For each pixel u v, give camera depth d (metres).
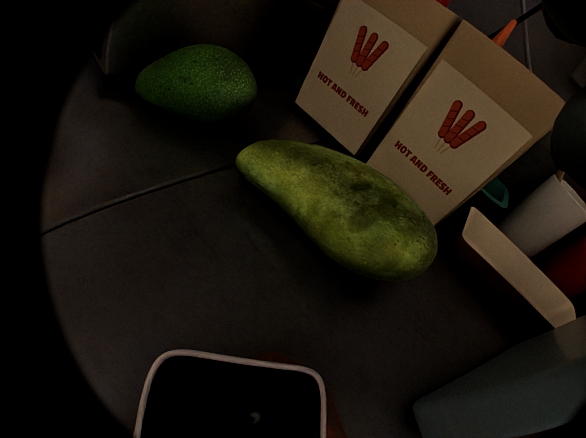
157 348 0.105
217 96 0.173
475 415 0.101
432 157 0.222
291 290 0.155
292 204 0.157
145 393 0.085
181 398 0.091
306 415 0.109
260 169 0.164
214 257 0.145
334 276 0.176
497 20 0.332
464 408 0.105
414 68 0.209
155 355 0.103
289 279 0.159
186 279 0.130
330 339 0.148
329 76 0.248
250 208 0.177
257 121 0.243
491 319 0.229
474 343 0.200
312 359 0.136
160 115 0.188
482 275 0.235
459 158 0.210
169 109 0.178
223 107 0.180
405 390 0.149
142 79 0.163
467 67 0.183
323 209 0.149
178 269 0.131
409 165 0.236
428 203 0.239
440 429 0.114
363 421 0.127
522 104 0.172
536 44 0.319
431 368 0.167
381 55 0.216
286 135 0.251
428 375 0.163
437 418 0.116
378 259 0.146
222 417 0.094
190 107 0.174
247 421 0.097
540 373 0.084
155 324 0.111
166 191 0.154
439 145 0.216
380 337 0.164
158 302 0.117
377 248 0.145
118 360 0.095
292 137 0.254
